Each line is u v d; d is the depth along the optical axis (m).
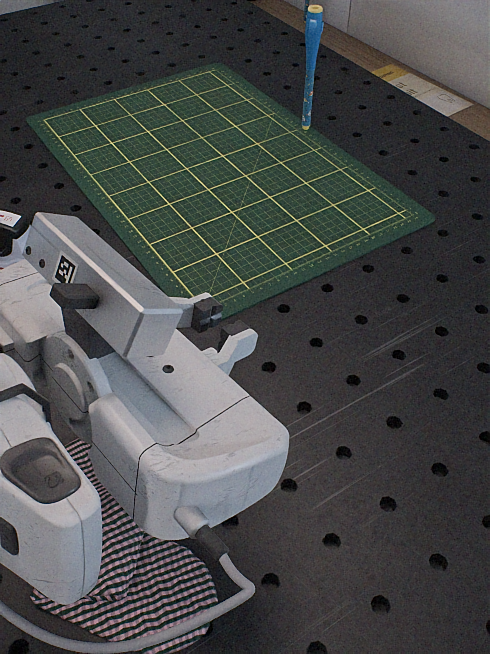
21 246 0.568
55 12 1.061
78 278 0.280
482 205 0.687
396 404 0.507
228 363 0.351
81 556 0.246
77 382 0.311
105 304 0.269
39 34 1.000
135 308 0.257
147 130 0.793
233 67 0.918
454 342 0.552
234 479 0.280
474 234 0.653
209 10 1.072
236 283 0.601
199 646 0.385
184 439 0.291
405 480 0.461
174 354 0.331
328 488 0.457
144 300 0.264
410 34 1.236
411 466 0.468
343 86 0.876
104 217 0.672
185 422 0.300
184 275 0.609
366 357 0.541
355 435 0.487
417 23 1.211
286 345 0.551
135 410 0.296
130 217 0.672
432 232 0.656
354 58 1.294
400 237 0.650
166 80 0.885
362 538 0.431
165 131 0.792
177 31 1.005
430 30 1.192
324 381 0.523
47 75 0.903
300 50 0.955
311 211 0.677
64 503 0.237
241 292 0.593
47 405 0.277
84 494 0.241
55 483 0.242
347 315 0.575
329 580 0.411
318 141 0.774
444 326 0.565
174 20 1.035
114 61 0.933
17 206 0.690
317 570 0.416
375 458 0.473
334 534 0.434
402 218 0.668
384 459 0.473
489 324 0.566
